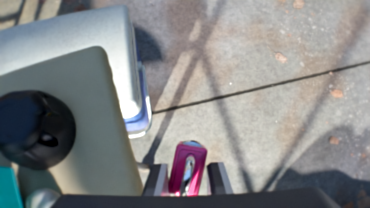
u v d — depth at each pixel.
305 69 1.043
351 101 1.009
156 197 0.101
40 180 0.236
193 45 1.065
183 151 0.161
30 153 0.204
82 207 0.093
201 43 1.068
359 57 1.062
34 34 0.712
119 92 0.667
